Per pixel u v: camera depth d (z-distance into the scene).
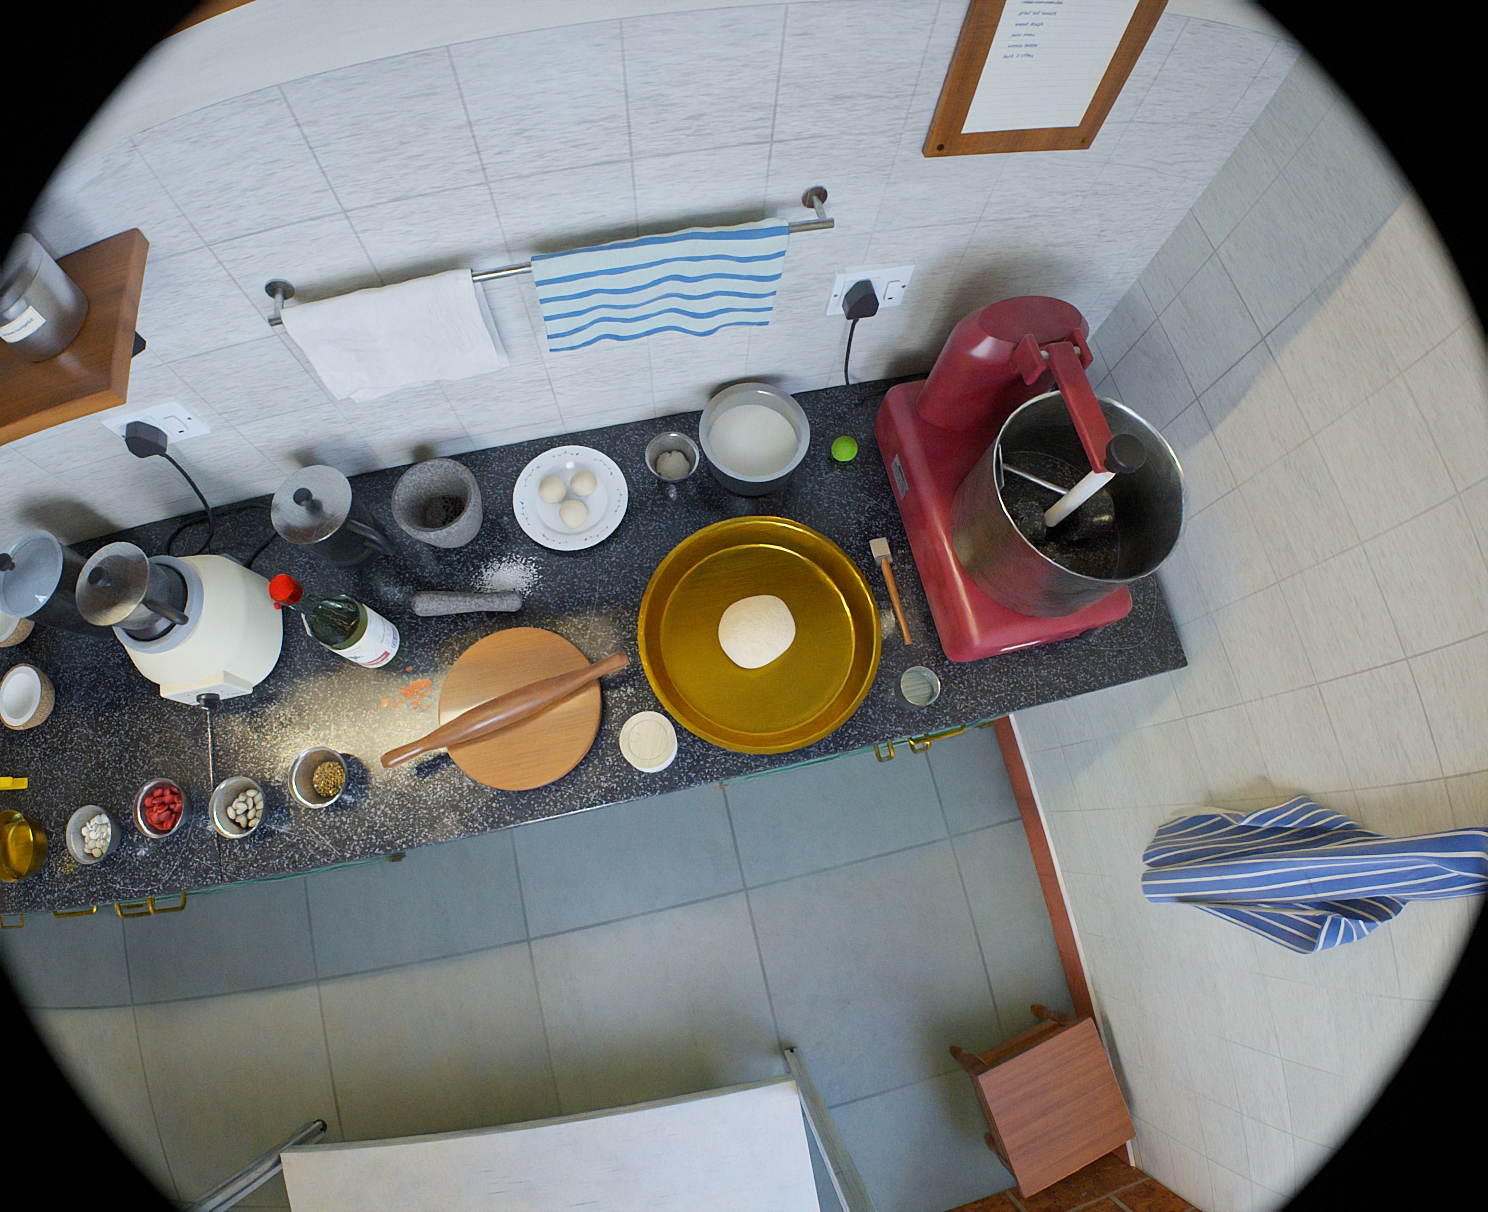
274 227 0.650
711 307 0.854
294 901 1.698
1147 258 1.016
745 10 0.562
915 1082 1.650
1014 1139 1.393
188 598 0.850
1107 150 0.792
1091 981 1.627
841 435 1.166
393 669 1.022
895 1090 1.643
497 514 1.098
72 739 0.964
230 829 0.921
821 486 1.138
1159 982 1.348
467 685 0.981
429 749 0.931
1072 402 0.801
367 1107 1.570
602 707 1.021
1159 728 1.242
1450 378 0.609
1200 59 0.666
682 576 1.074
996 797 1.858
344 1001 1.639
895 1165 1.591
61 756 0.955
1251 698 1.008
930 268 0.954
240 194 0.603
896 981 1.717
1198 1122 1.248
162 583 0.813
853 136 0.718
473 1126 1.575
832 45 0.610
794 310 0.982
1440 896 0.675
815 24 0.587
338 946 1.675
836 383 1.187
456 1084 1.601
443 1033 1.633
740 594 1.075
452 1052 1.621
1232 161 0.820
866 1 0.572
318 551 0.972
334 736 0.990
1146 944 1.379
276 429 0.950
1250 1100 1.089
